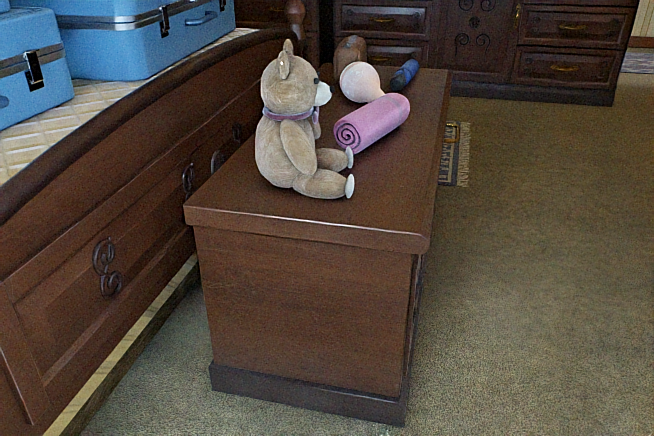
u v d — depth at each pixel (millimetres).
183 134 1160
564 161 2379
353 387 1144
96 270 894
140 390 1243
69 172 821
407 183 1068
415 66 1726
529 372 1289
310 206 985
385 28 3127
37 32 1040
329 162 1078
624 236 1828
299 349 1126
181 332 1414
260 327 1120
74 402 1011
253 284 1065
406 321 1036
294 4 1837
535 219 1930
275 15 3236
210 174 1292
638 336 1398
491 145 2543
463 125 2778
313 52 3293
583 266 1674
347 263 985
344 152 1106
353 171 1118
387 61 3215
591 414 1181
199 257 1063
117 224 950
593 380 1267
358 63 1471
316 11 3169
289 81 915
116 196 927
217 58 1268
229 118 1363
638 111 2972
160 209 1080
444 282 1603
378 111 1218
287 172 994
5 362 725
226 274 1069
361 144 1165
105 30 1222
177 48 1435
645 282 1601
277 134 963
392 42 3152
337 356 1109
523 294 1552
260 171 1027
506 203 2037
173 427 1153
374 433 1139
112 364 1121
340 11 3135
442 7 3001
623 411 1188
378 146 1237
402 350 1060
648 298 1535
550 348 1360
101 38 1234
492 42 3024
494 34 3001
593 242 1795
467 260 1704
